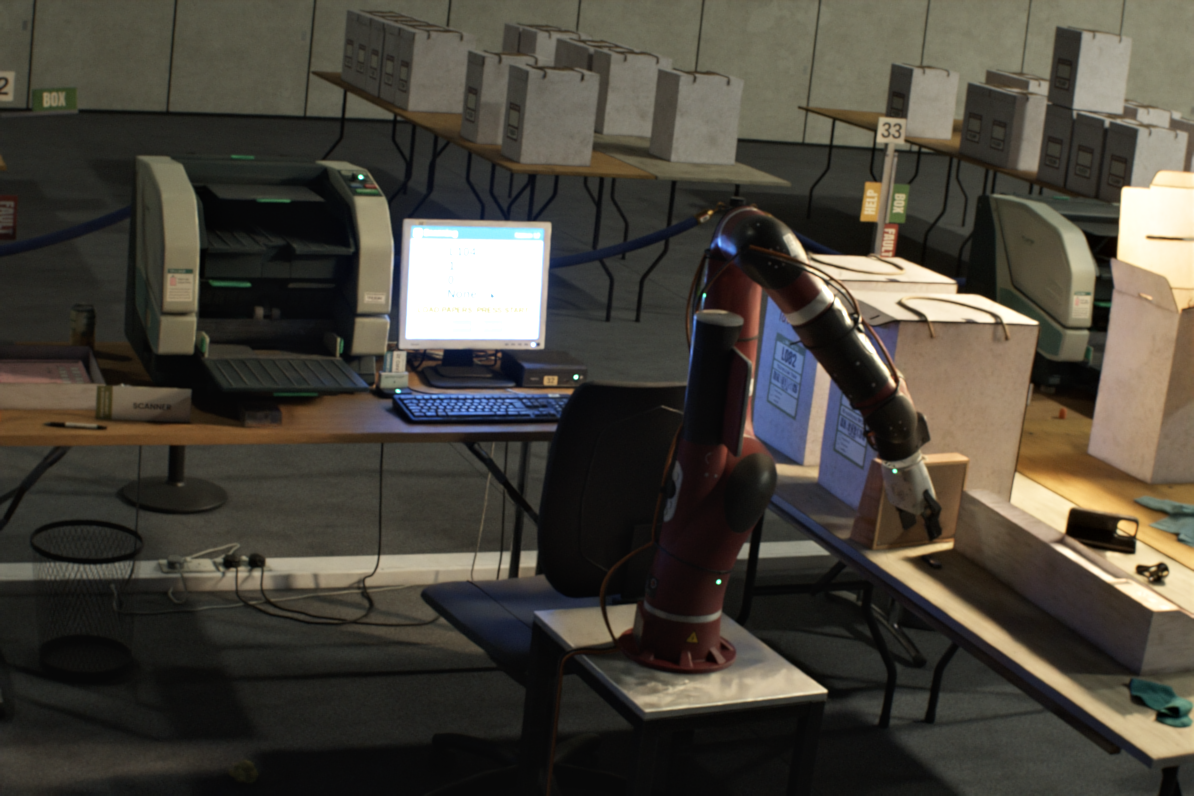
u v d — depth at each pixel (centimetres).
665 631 333.5
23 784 396.8
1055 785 452.1
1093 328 546.8
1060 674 317.6
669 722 317.1
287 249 438.9
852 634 539.8
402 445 672.2
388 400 453.5
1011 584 358.5
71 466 609.2
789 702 326.7
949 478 377.5
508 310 476.2
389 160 1321.5
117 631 452.0
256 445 653.7
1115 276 446.8
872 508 372.1
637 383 357.5
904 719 484.3
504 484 486.0
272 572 526.7
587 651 335.1
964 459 378.1
